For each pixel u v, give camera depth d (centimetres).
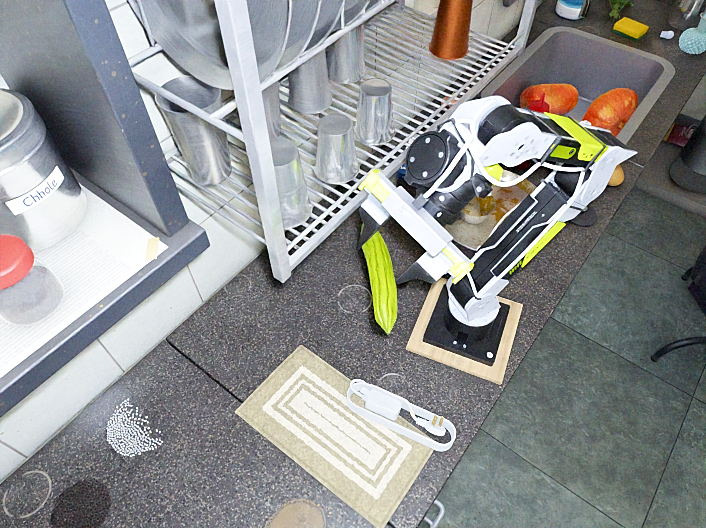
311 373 98.5
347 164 74.1
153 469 88.0
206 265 102.9
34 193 50.8
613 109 156.1
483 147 58.9
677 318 202.1
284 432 91.6
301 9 52.9
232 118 86.2
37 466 88.4
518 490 163.5
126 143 46.1
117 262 54.4
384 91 76.2
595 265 217.7
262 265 114.4
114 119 44.3
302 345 102.1
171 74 74.0
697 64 162.5
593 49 172.8
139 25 66.4
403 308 107.7
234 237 105.9
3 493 85.8
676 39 171.4
